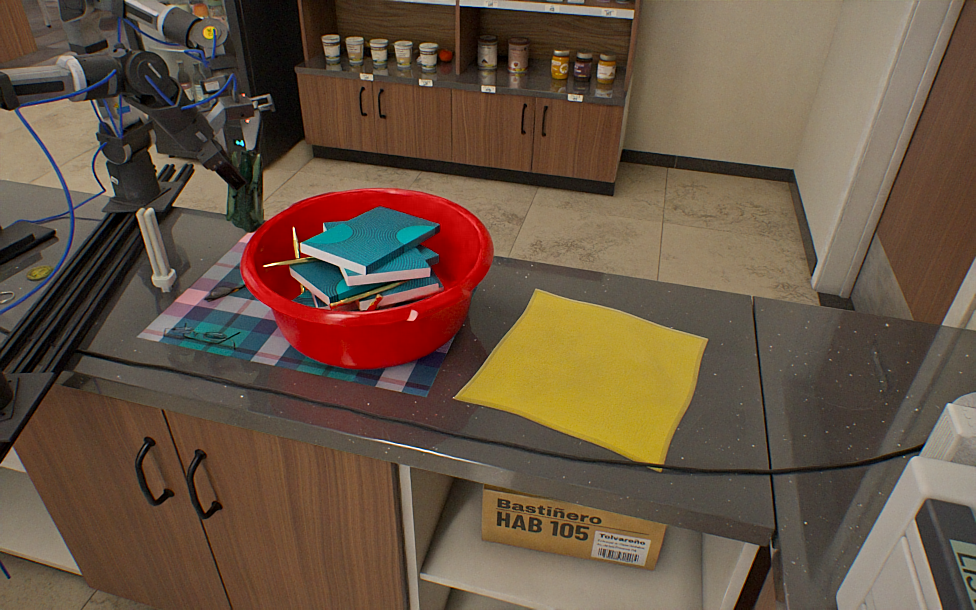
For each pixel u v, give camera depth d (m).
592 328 1.129
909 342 1.110
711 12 3.079
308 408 0.973
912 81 2.136
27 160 3.518
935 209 1.957
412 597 1.180
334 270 1.072
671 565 1.169
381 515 1.036
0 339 1.091
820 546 0.797
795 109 3.208
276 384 1.013
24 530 1.576
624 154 3.541
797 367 1.057
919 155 2.132
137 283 1.225
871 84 2.355
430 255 1.111
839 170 2.576
